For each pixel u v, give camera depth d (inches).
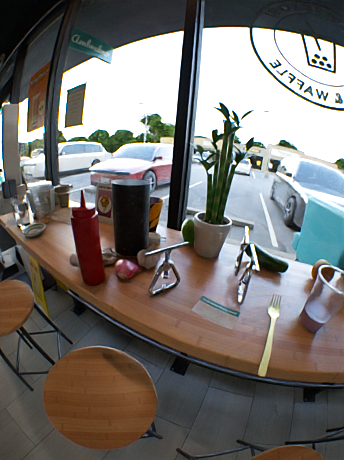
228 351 9.05
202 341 9.84
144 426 9.05
